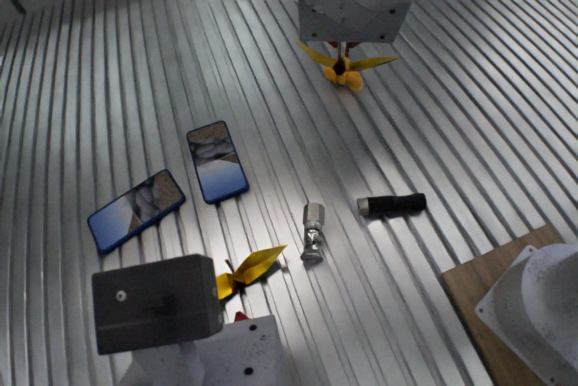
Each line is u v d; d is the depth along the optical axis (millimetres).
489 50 645
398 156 536
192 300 183
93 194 541
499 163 518
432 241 465
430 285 436
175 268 188
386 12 345
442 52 648
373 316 422
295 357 405
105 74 692
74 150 590
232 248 492
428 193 501
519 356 373
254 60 670
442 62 637
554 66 616
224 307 452
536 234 448
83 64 711
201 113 610
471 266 434
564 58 628
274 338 253
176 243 489
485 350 383
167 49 709
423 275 443
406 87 617
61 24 827
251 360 230
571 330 311
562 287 303
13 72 728
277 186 538
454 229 471
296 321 426
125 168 562
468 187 501
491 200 489
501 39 662
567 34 662
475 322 400
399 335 409
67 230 511
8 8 958
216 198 510
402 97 596
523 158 520
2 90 699
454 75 617
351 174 526
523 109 567
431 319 415
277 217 498
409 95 598
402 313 422
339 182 534
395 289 448
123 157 573
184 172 549
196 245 485
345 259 461
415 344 402
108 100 663
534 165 512
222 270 465
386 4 223
